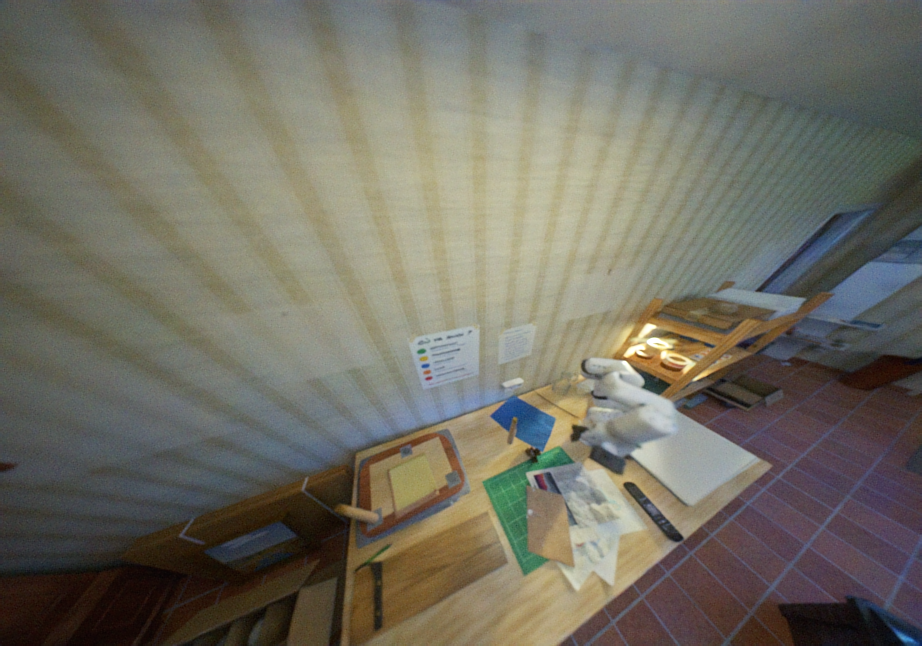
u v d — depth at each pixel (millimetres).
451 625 549
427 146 410
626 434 467
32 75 243
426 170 433
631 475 848
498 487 835
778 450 1440
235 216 375
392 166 410
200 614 669
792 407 1749
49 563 749
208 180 338
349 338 618
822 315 1956
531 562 643
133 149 296
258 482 901
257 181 358
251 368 565
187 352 484
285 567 1061
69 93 257
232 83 292
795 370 2151
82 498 629
